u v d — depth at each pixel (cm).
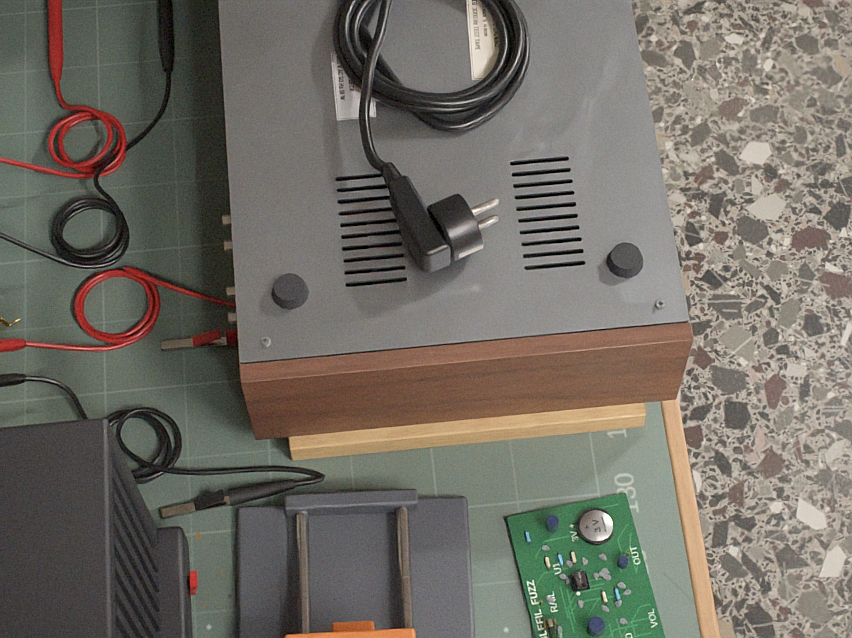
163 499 108.7
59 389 111.9
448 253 101.5
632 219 105.1
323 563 106.0
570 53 110.3
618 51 110.4
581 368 103.6
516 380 104.2
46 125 120.6
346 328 101.9
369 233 104.8
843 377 210.8
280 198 105.7
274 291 102.1
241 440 110.4
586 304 102.6
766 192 222.1
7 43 123.6
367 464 109.7
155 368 112.6
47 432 89.1
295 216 105.2
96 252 115.1
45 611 85.0
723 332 213.4
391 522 107.2
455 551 106.4
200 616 105.4
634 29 111.2
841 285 216.3
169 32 122.9
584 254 104.1
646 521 108.1
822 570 200.2
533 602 105.4
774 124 226.5
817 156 224.4
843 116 227.1
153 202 118.0
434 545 106.5
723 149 224.8
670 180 222.8
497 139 107.6
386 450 109.8
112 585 85.9
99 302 114.7
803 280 216.6
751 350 212.4
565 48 110.5
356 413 106.1
